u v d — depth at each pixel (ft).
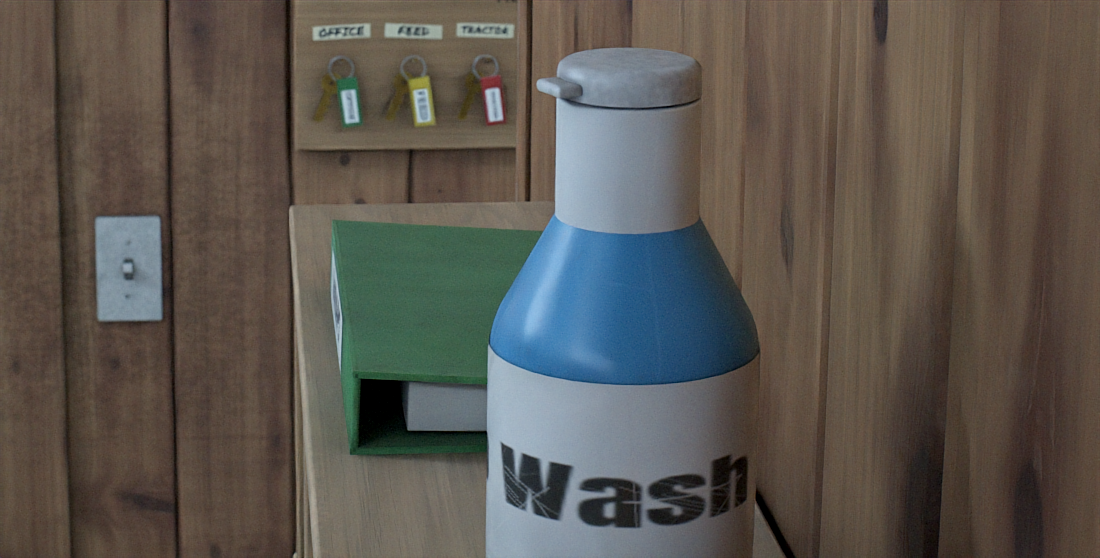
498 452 2.046
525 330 2.011
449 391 2.853
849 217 2.329
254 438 9.002
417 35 8.732
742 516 2.038
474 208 3.911
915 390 2.090
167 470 8.998
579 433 1.978
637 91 1.978
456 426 2.861
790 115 2.582
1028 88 1.779
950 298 2.009
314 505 2.679
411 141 8.795
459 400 2.856
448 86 8.772
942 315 2.017
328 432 2.903
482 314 3.067
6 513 8.921
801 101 2.529
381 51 8.733
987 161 1.882
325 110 8.705
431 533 2.598
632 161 1.988
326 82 8.688
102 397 8.933
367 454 2.831
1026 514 1.778
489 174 8.899
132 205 8.824
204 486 9.019
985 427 1.884
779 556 2.533
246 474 9.023
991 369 1.870
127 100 8.759
